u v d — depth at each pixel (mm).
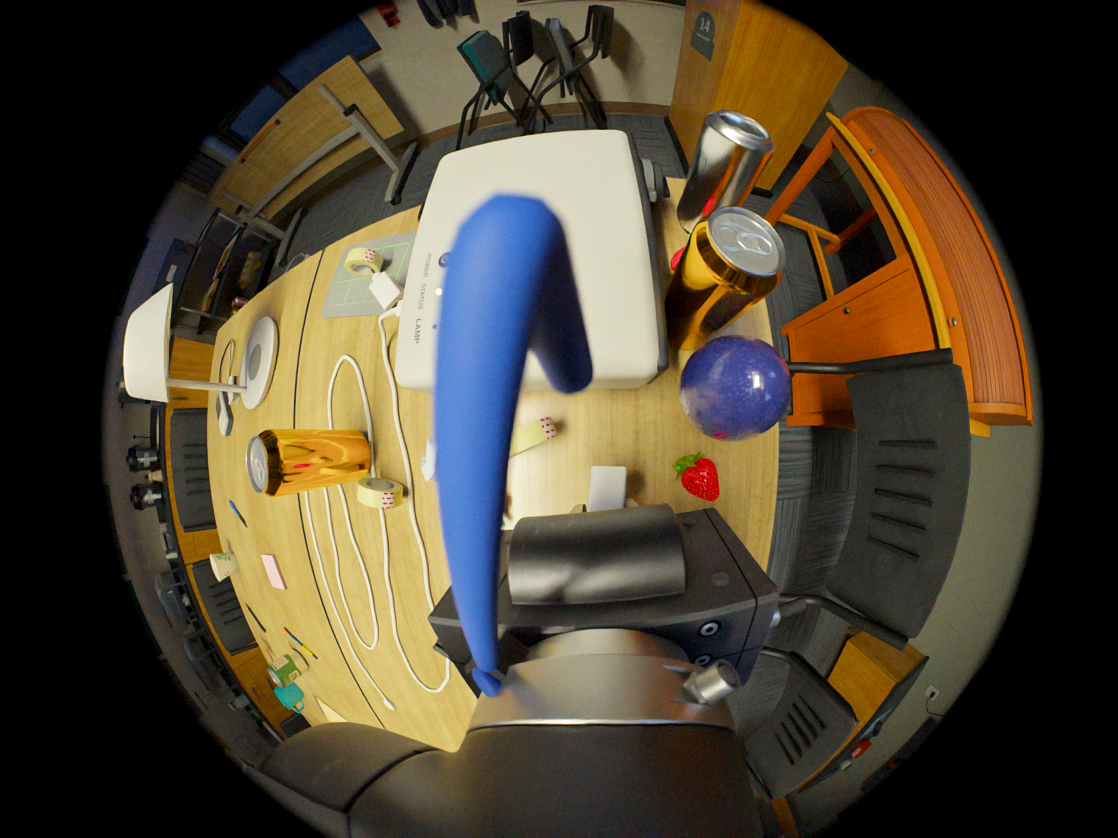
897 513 271
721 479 282
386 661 324
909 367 228
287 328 337
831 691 225
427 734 325
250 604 380
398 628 319
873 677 487
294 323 334
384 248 312
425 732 325
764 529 278
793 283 949
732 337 188
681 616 73
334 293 321
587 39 425
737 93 391
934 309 220
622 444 291
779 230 945
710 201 205
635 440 290
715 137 130
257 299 355
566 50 374
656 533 93
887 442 306
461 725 316
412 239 308
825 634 930
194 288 569
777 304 961
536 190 203
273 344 323
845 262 907
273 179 557
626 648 66
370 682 332
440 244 211
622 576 87
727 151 136
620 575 87
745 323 278
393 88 525
